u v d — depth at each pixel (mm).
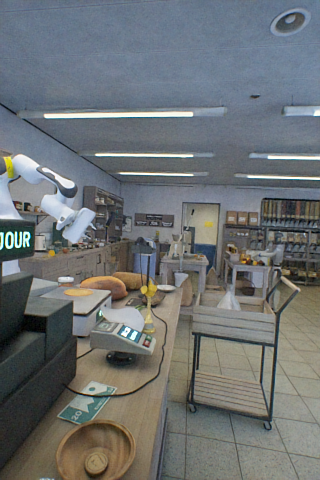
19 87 2441
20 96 2619
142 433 492
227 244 6972
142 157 4758
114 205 6425
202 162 4883
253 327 1722
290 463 1497
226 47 1763
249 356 2745
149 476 420
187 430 1692
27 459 427
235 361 2624
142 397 596
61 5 1494
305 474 1436
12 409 418
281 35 1624
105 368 708
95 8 1501
